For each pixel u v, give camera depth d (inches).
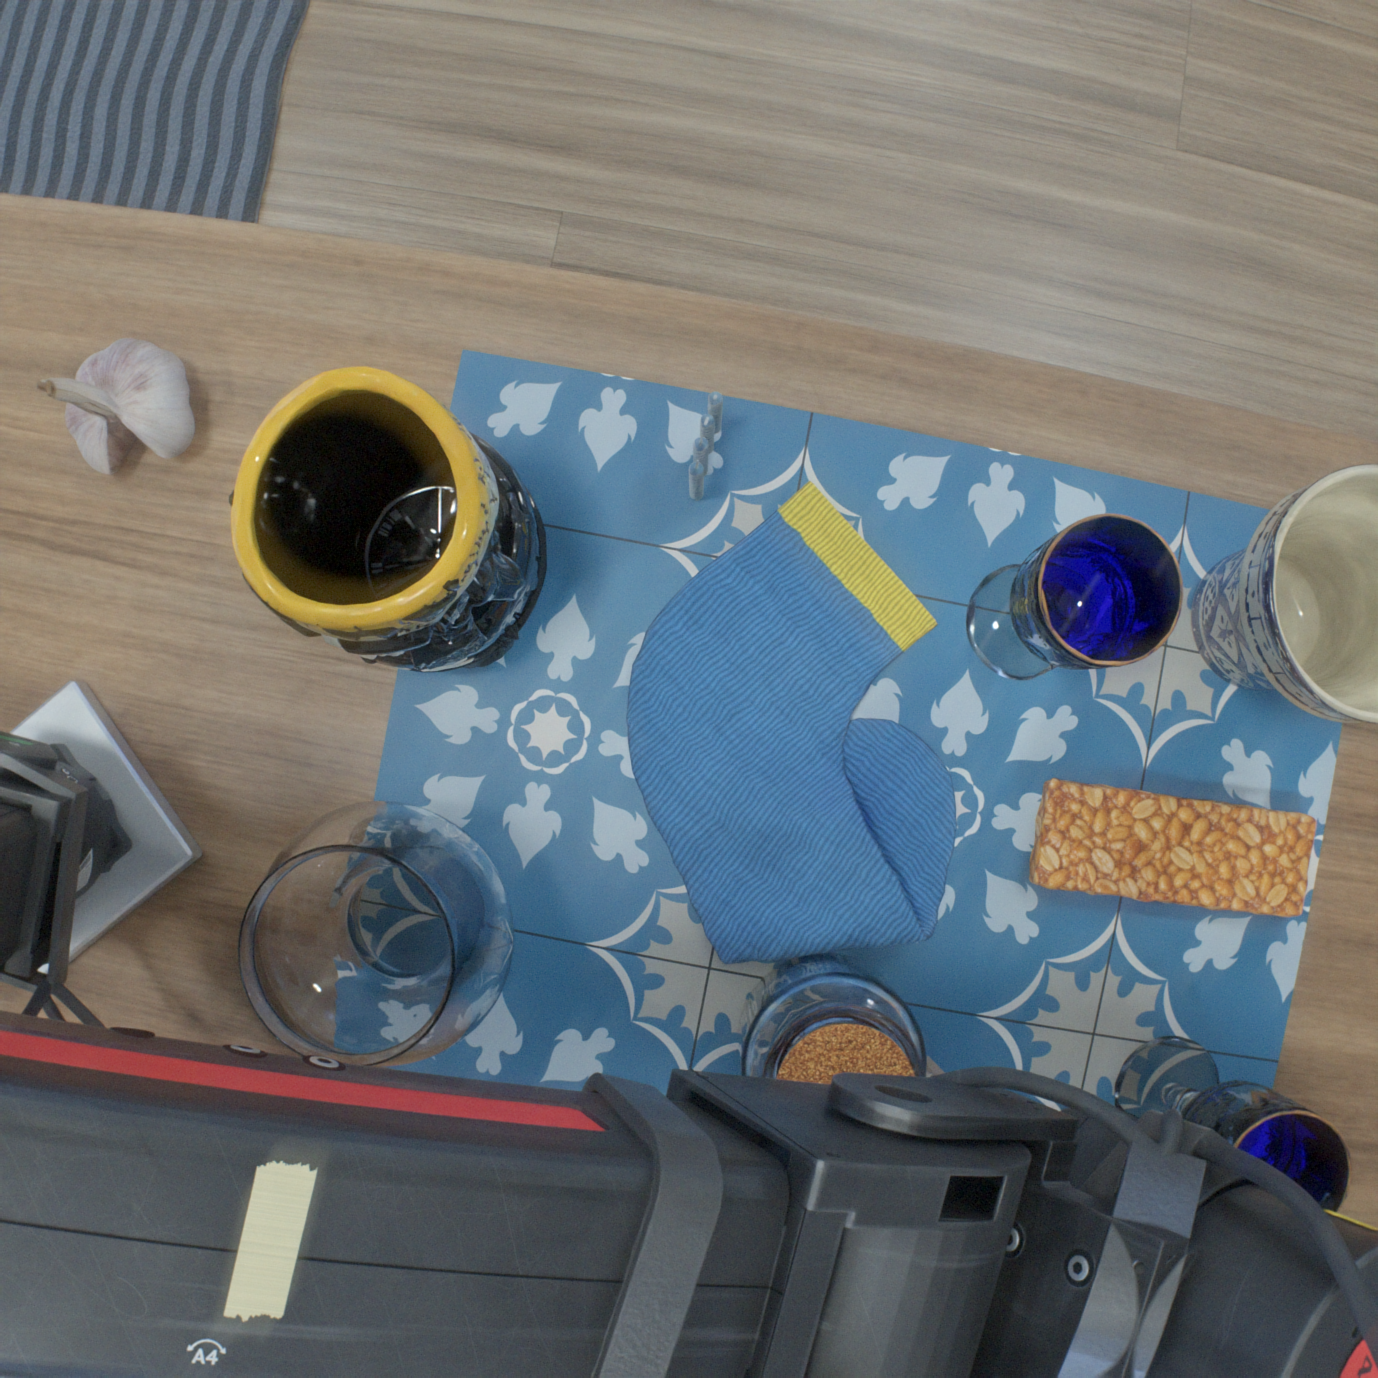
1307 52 61.52
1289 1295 11.24
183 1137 9.00
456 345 25.32
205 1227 9.06
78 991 24.95
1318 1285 11.17
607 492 25.16
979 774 25.01
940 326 61.07
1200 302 61.11
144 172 61.03
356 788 25.07
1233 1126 19.57
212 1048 10.55
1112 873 24.36
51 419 25.29
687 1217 10.56
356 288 25.36
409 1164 9.73
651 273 61.14
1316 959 24.96
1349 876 25.01
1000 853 24.96
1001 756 25.02
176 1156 8.95
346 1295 9.54
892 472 25.17
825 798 24.46
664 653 24.96
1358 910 24.99
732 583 24.99
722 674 24.95
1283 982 24.88
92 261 25.39
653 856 24.96
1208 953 24.90
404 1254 9.72
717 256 61.17
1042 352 61.03
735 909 24.60
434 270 25.37
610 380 25.23
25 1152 8.49
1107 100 61.42
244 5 61.36
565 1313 10.32
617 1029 24.87
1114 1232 12.16
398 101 61.42
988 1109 12.84
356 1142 9.61
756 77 61.44
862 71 61.45
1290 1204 11.65
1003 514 25.15
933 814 24.86
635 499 25.16
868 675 24.93
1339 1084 24.89
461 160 61.32
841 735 24.82
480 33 61.52
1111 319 61.08
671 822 24.86
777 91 61.42
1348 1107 24.87
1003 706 25.04
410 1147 9.79
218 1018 24.94
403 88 61.44
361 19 61.55
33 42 61.29
